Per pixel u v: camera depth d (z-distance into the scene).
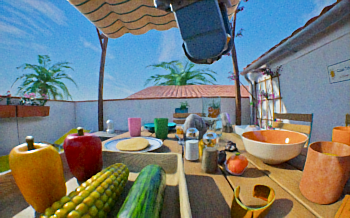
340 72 0.325
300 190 0.105
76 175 0.165
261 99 1.534
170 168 0.251
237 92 1.776
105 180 0.133
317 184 0.074
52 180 0.089
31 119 1.150
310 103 0.690
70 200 0.076
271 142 0.316
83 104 2.158
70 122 2.030
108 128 1.731
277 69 1.095
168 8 0.120
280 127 0.768
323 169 0.073
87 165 0.175
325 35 0.374
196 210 0.135
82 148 0.171
